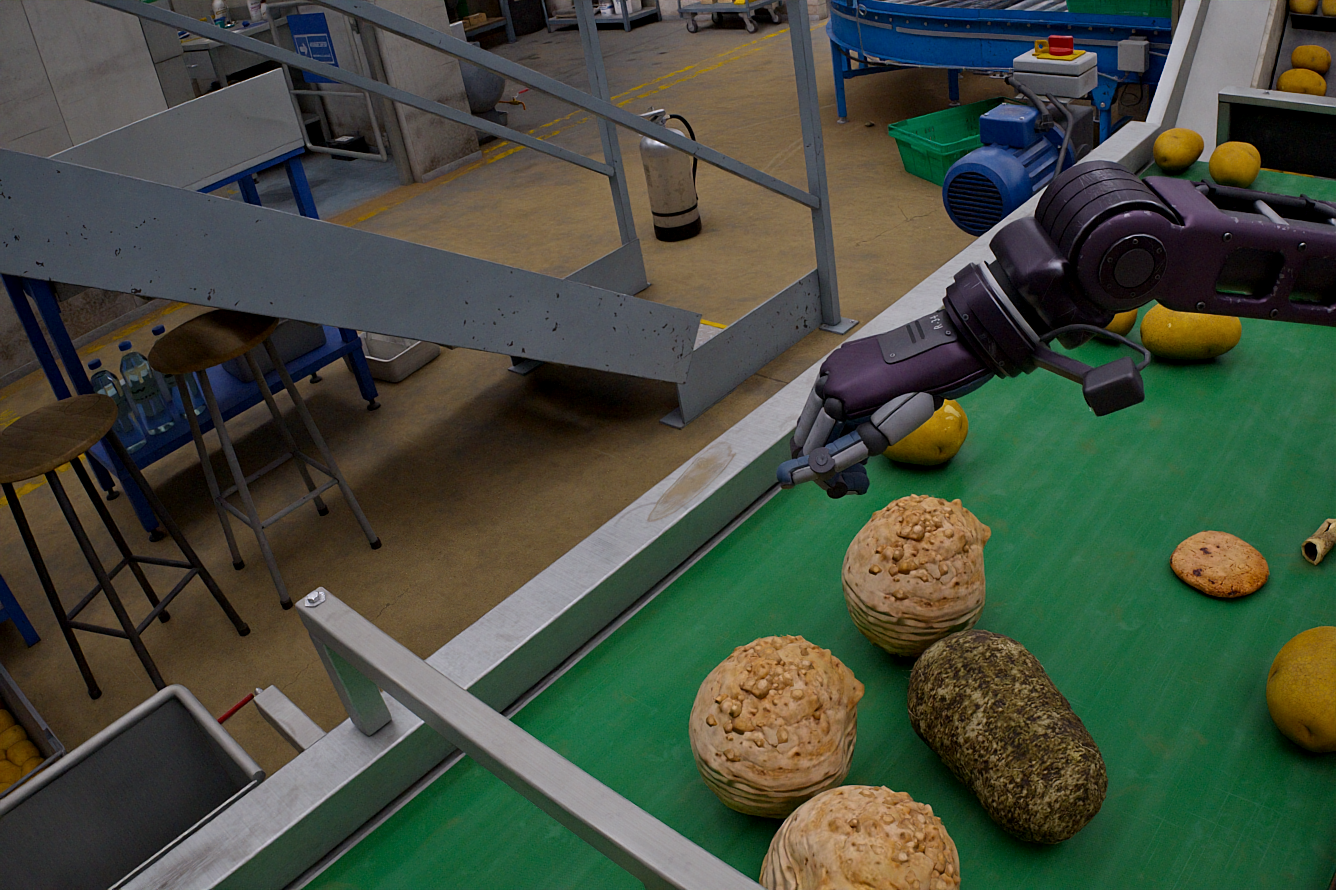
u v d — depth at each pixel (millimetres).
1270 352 1098
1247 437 973
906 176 4169
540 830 718
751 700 643
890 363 531
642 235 4041
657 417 2833
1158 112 2059
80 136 3884
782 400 1078
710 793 726
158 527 2752
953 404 997
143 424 2781
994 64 3879
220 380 2945
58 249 1492
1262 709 695
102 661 2272
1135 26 3411
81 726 2084
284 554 2545
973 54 3919
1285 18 2242
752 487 1005
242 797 715
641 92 6150
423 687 612
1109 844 630
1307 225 510
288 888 705
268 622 2316
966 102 4972
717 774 648
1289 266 493
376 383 3299
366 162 5837
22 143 3713
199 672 2194
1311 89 2077
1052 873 621
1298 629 752
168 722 825
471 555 2424
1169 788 657
